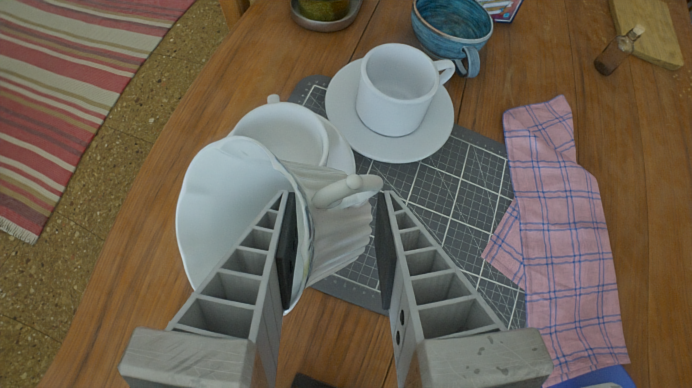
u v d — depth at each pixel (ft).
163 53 4.496
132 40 4.563
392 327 0.306
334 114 1.284
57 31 4.597
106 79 4.265
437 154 1.329
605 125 1.505
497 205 1.272
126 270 1.084
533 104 1.483
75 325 0.985
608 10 1.941
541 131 1.424
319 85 1.406
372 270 1.152
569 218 1.238
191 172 0.394
